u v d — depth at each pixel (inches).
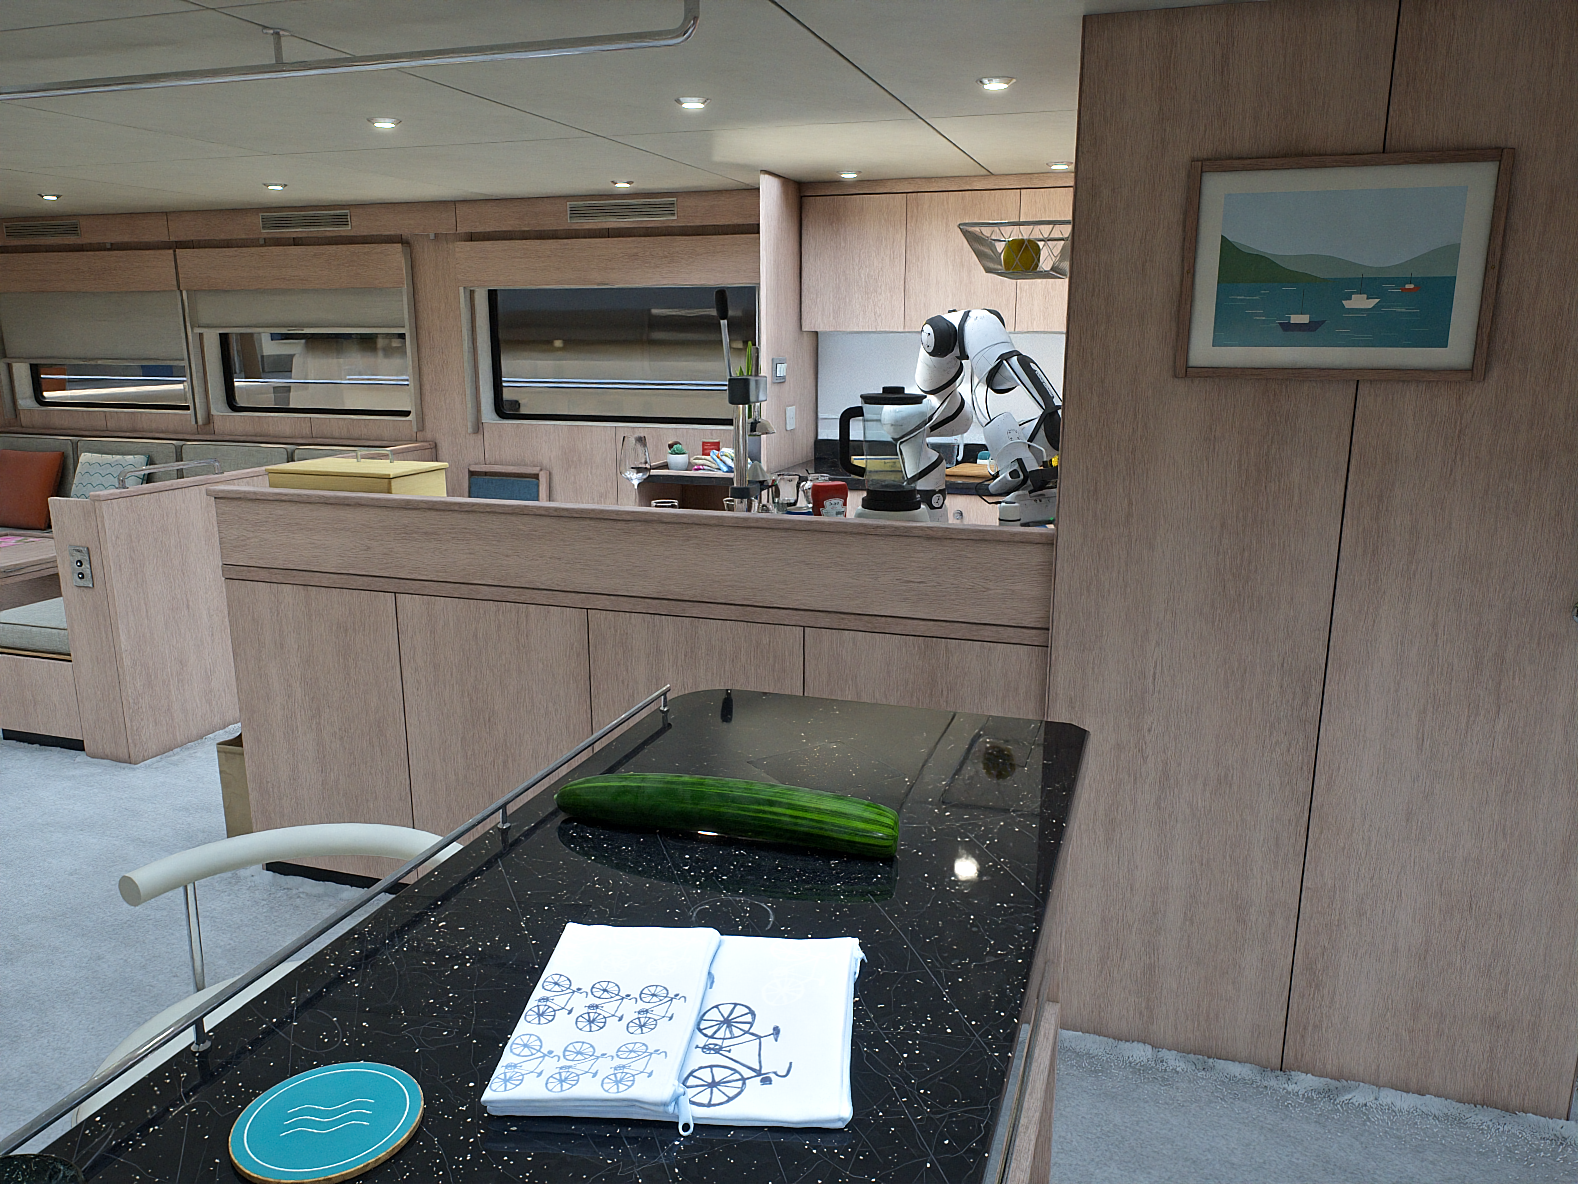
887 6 75.21
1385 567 78.84
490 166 149.91
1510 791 79.46
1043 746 45.71
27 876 120.60
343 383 288.67
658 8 75.69
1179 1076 88.42
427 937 31.39
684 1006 27.13
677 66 92.49
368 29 81.03
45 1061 90.20
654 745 45.81
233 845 48.03
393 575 107.21
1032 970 29.93
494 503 101.70
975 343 110.64
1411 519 77.69
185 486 154.71
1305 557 80.30
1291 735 83.21
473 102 107.30
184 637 156.57
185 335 216.12
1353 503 78.59
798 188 166.27
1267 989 87.85
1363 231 74.63
